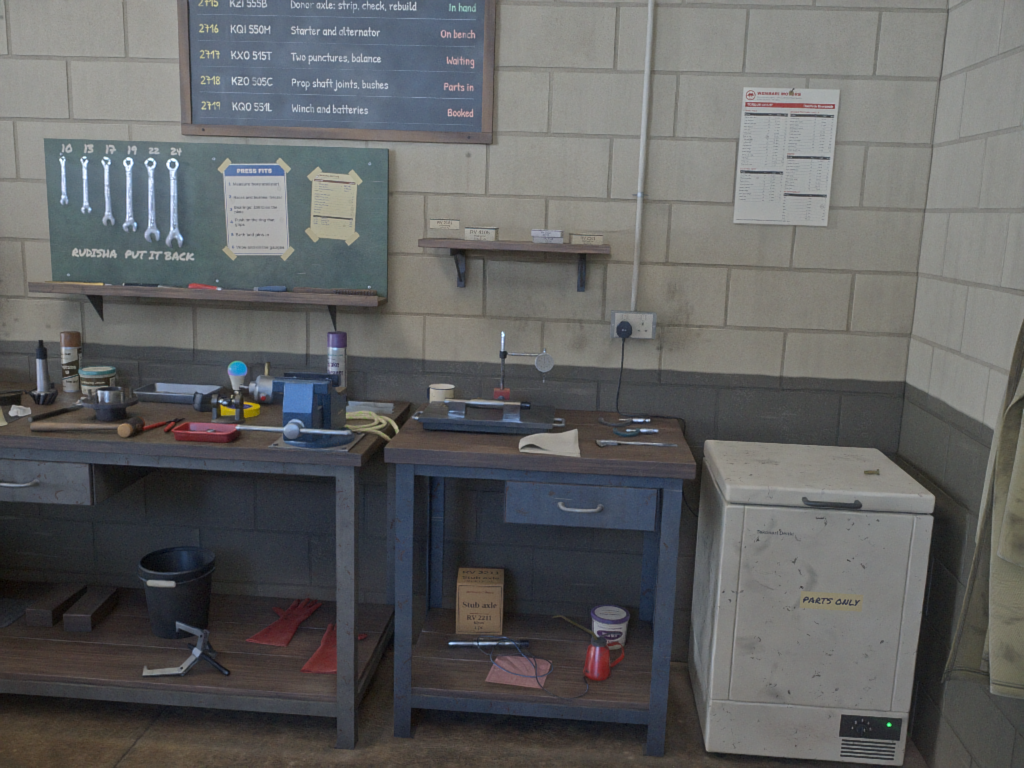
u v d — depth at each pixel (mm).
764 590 2566
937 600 2675
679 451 2616
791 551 2540
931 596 2721
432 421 2728
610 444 2664
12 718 2776
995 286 2401
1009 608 1998
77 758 2590
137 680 2709
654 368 3079
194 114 3024
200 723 2784
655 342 3063
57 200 3088
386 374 3153
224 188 3037
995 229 2412
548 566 3236
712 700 2641
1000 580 2011
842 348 3019
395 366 3145
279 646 2947
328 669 2799
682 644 3252
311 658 2850
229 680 2727
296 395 2380
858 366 3026
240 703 2681
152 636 2984
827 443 3081
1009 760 2198
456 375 3137
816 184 2922
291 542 3294
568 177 2985
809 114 2886
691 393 3085
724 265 3002
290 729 2769
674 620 3238
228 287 3099
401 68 2947
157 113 3047
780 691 2618
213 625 3076
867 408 3049
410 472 2589
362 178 2998
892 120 2877
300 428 2345
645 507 2554
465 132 2961
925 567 2519
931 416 2788
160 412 2872
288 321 3144
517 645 2975
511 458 2530
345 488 2528
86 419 2750
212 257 3084
